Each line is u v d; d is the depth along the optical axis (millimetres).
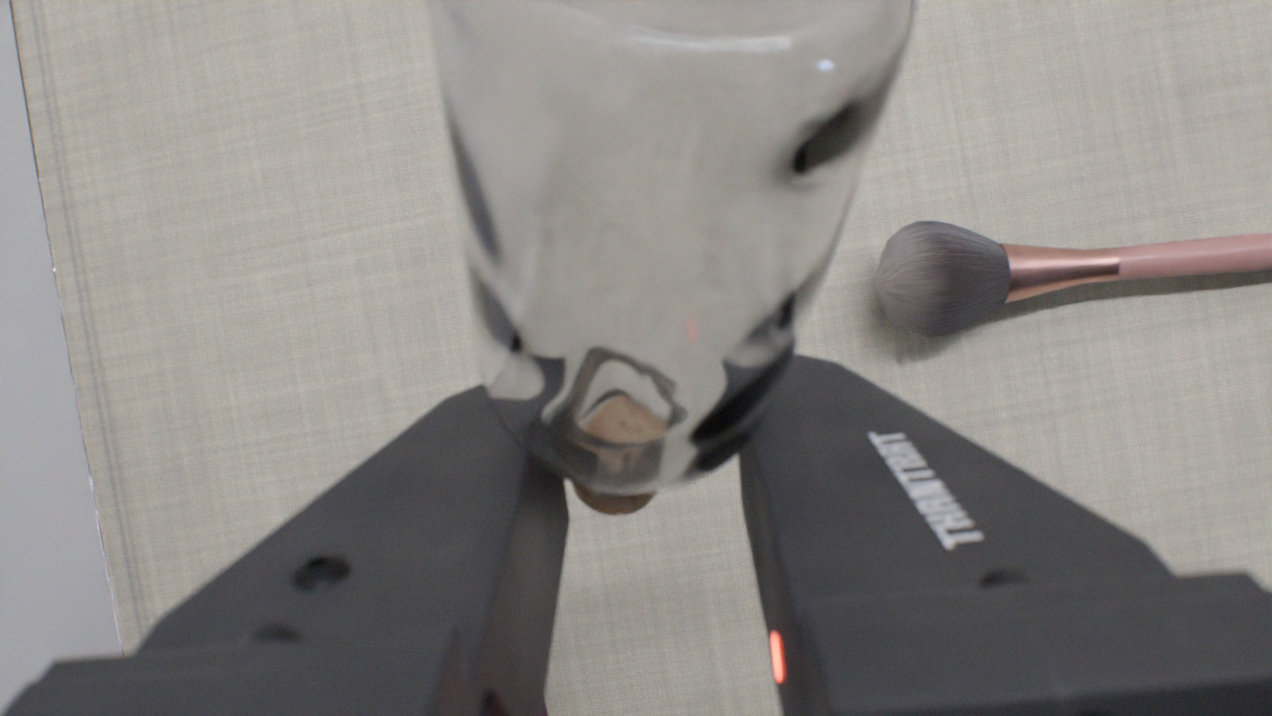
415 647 73
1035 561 86
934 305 258
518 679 98
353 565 98
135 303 315
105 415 317
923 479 102
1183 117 278
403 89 303
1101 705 61
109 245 315
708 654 297
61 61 315
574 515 300
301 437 309
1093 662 63
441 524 104
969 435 287
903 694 62
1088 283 282
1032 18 281
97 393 317
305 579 95
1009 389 285
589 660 301
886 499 99
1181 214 278
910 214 287
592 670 301
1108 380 282
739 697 296
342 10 304
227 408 312
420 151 303
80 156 315
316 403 309
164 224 313
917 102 286
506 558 98
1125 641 65
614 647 300
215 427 313
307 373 309
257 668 72
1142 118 279
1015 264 261
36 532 289
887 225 288
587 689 302
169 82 311
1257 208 276
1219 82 276
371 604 91
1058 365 283
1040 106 282
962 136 285
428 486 113
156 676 73
